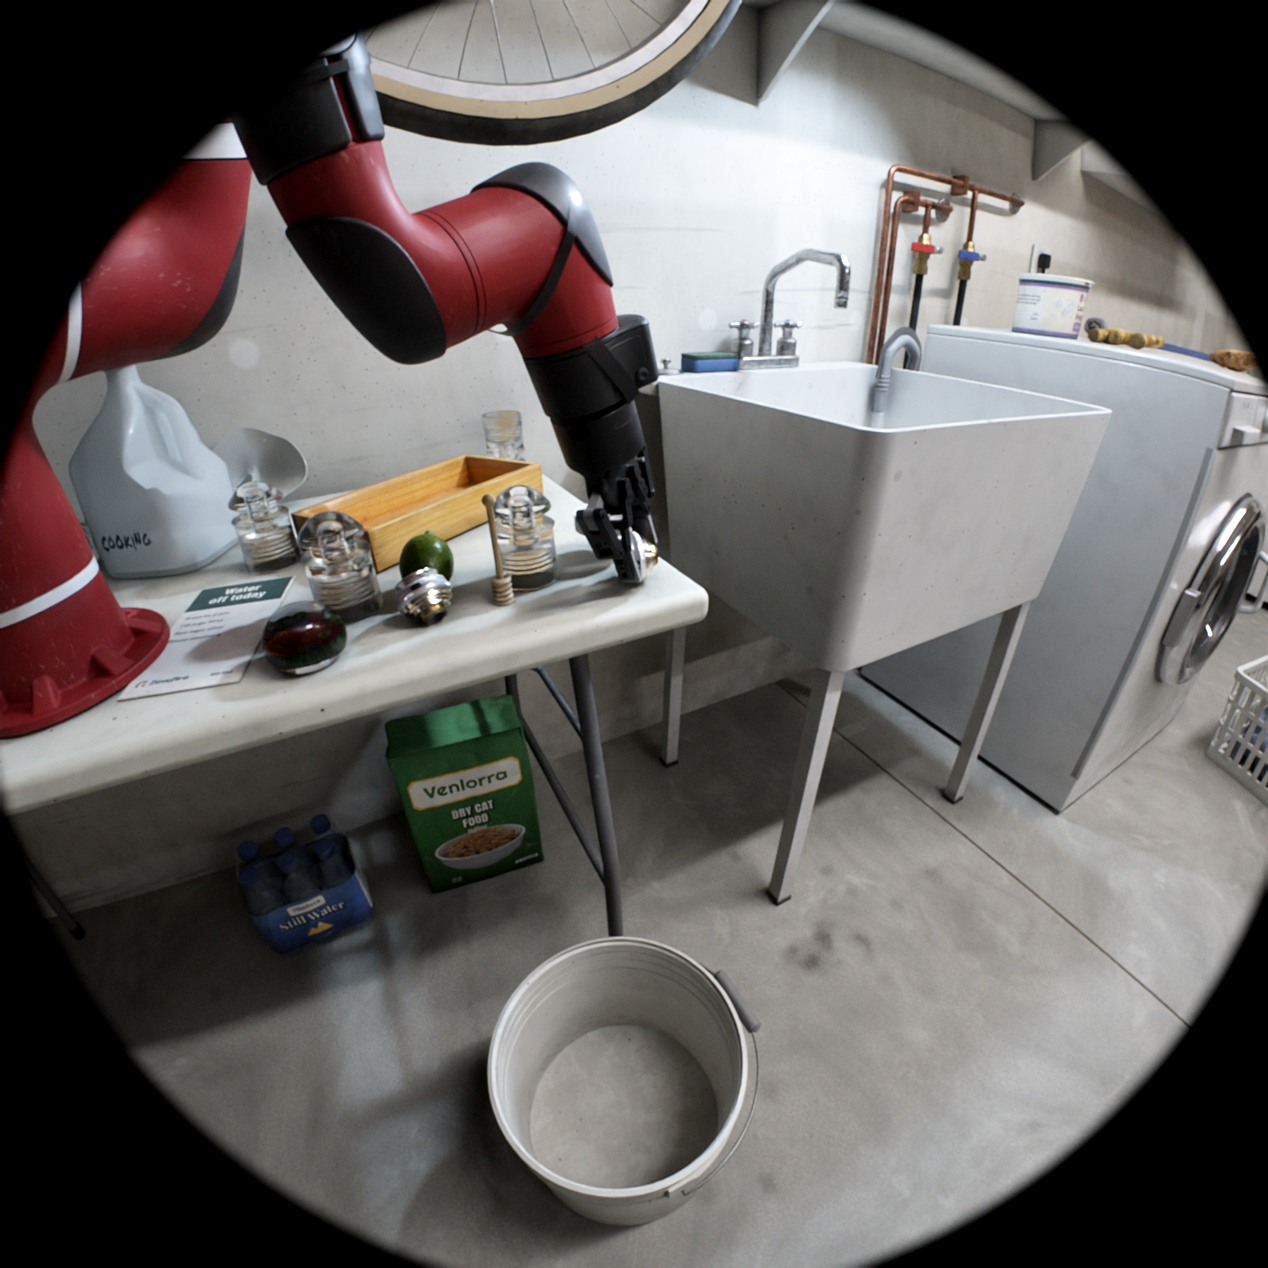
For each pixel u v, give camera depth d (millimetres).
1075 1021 852
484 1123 767
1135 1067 756
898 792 1333
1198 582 985
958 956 979
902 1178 686
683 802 1318
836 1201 669
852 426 632
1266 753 1195
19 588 377
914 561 754
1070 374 997
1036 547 907
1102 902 1046
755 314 1147
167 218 357
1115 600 1033
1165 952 931
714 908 1086
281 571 651
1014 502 805
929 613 840
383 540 630
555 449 1084
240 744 434
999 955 974
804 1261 601
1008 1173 662
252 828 1131
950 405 1095
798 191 1062
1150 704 1241
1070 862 1136
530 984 703
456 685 506
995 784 1343
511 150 819
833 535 712
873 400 1215
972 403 1053
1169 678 1123
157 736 402
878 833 1232
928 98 1078
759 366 1113
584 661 703
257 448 834
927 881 1121
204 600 585
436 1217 649
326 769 1156
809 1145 738
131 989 881
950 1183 668
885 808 1292
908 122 1088
